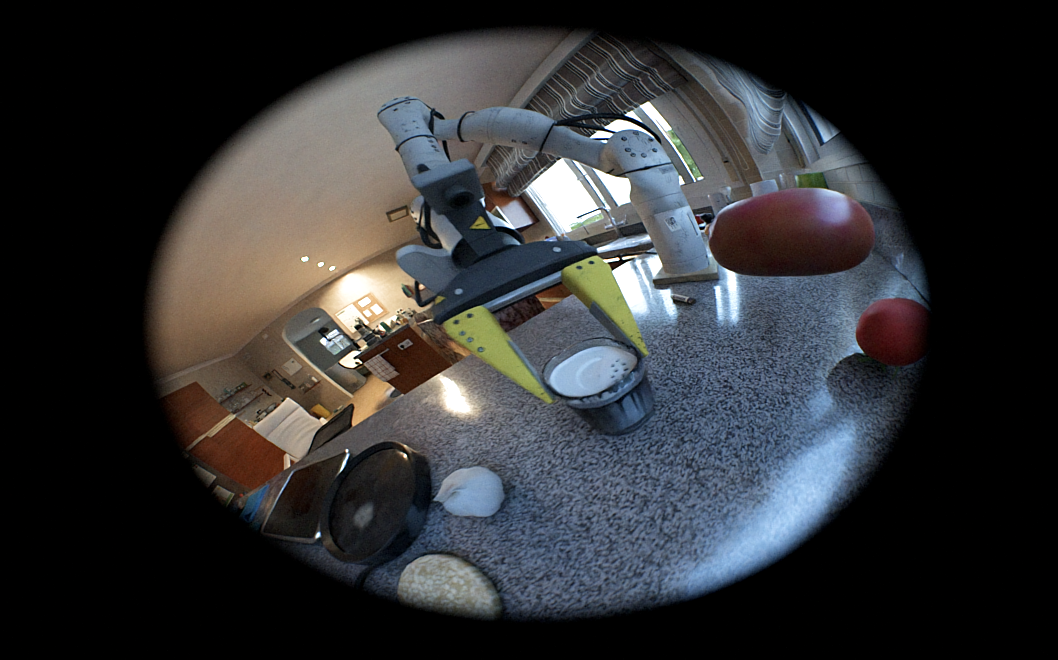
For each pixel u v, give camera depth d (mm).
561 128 197
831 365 68
